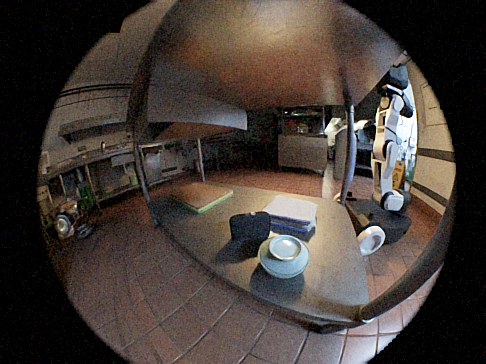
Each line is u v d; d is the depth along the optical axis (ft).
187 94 1.134
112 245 1.553
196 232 1.376
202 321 0.764
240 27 0.287
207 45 0.430
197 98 1.284
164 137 2.053
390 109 0.752
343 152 5.404
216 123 1.714
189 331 0.592
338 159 5.871
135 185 4.707
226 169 11.144
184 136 2.519
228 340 0.564
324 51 0.394
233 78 1.011
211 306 0.990
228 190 2.501
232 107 1.949
